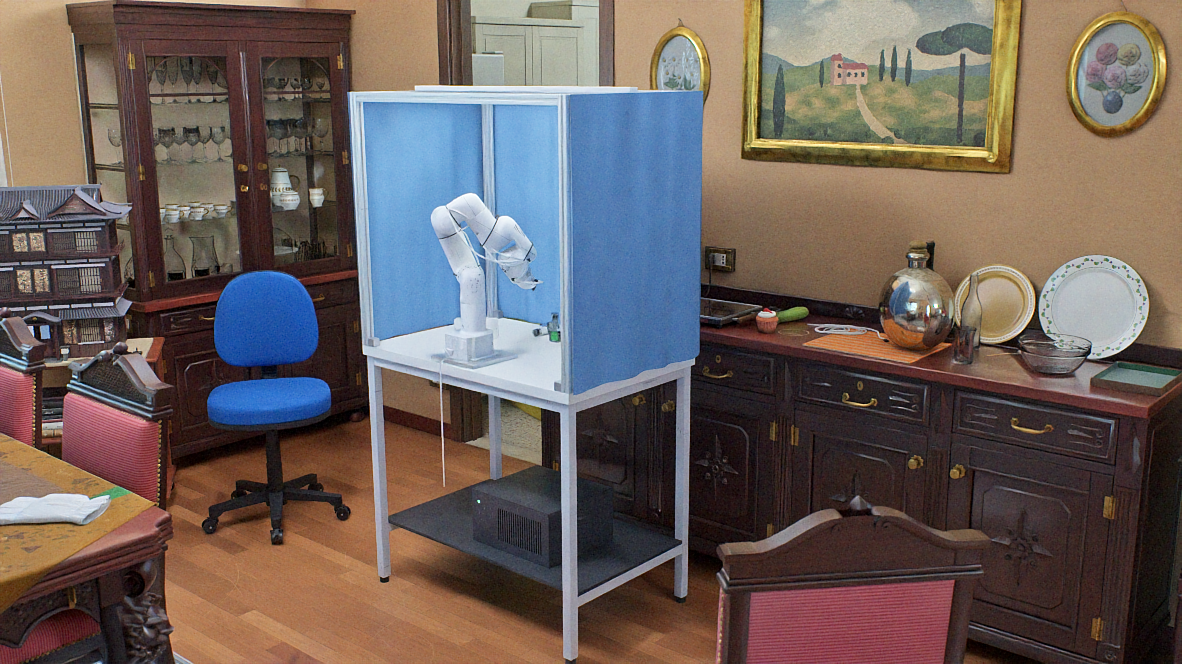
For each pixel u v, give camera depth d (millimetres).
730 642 1927
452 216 3514
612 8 4513
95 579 2506
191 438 5161
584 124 3119
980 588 3410
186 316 5057
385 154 3852
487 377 3478
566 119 3094
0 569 2317
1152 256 3384
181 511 4714
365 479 5072
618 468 4276
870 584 1918
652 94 3332
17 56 4768
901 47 3772
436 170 4027
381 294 3906
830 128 3990
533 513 3612
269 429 4340
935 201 3793
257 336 4640
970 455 3350
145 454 2851
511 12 6877
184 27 4888
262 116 5235
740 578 1888
